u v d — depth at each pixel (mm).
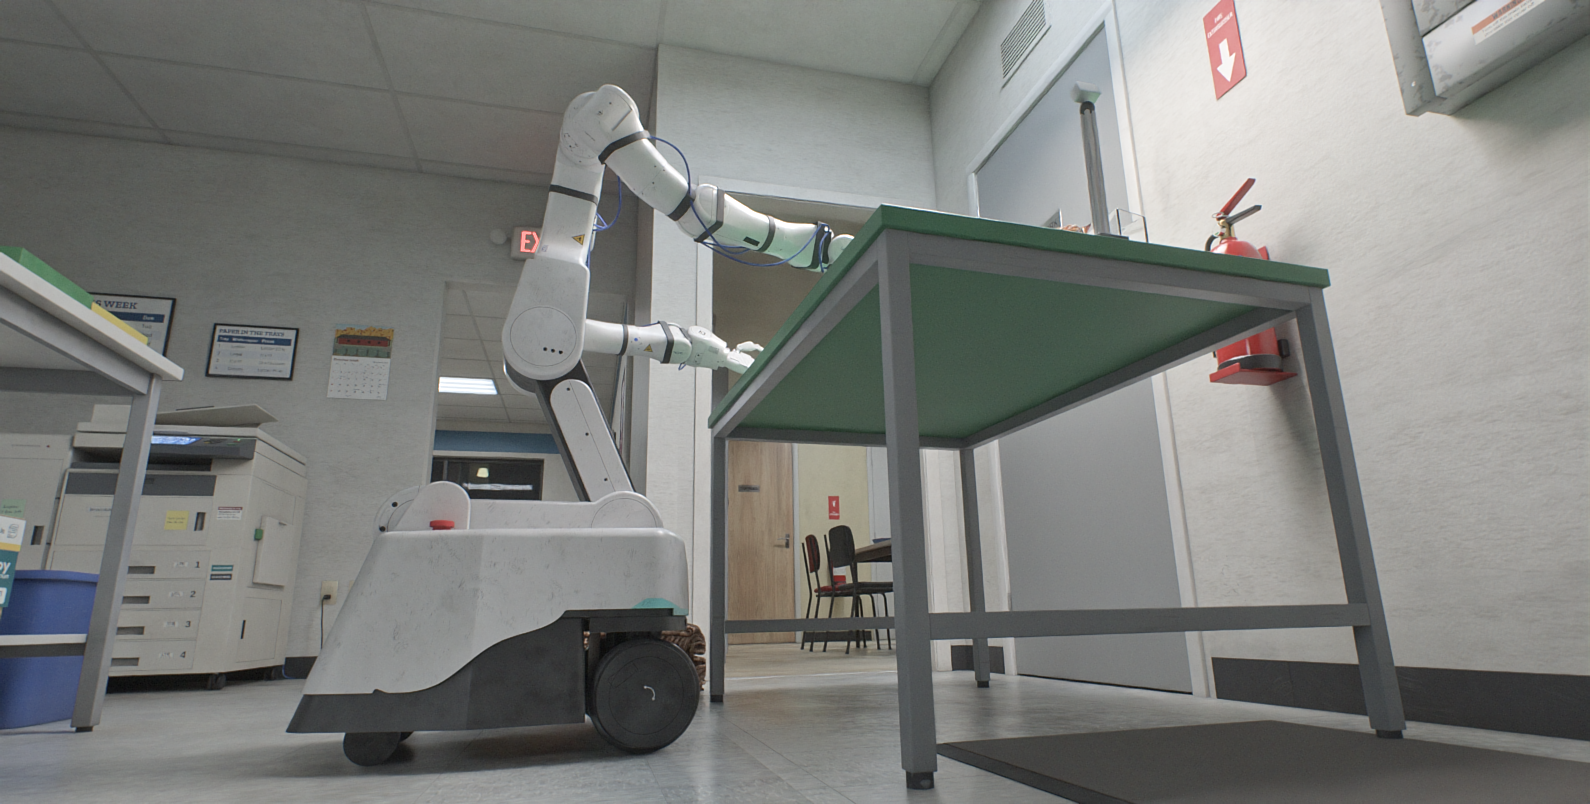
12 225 4026
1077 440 2640
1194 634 2075
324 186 4473
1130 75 2452
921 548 1106
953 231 1239
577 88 3942
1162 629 1195
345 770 1272
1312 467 1774
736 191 3558
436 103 4029
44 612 2041
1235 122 2035
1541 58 1362
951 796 985
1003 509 3093
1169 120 2274
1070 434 2680
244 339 4170
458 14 3449
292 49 3632
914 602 1084
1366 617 1323
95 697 1886
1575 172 1319
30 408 3860
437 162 4534
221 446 3214
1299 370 1818
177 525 3237
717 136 3613
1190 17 2210
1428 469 1529
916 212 1226
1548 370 1344
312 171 4476
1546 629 1330
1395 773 1018
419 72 3802
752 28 3571
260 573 3427
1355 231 1698
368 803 1024
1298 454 1811
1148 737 1359
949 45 3707
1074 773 1067
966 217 1253
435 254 4544
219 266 4232
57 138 4176
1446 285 1511
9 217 4031
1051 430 2792
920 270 1367
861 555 6242
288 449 3751
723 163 3588
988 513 3201
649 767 1234
